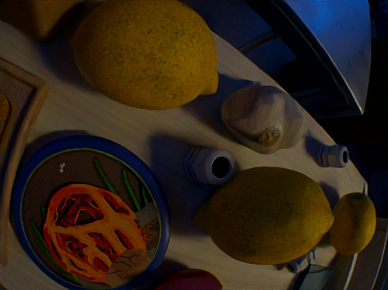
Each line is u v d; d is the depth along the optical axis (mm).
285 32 267
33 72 134
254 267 217
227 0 1298
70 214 138
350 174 293
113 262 148
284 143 179
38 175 130
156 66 111
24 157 133
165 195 169
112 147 151
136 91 120
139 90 119
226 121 168
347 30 287
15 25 110
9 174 114
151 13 102
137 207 158
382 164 1883
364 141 1077
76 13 145
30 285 121
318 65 278
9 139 120
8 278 107
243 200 146
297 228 133
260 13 263
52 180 135
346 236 220
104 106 160
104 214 148
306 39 256
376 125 977
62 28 136
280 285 236
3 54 116
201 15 1219
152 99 126
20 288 113
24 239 118
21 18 99
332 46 255
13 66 112
